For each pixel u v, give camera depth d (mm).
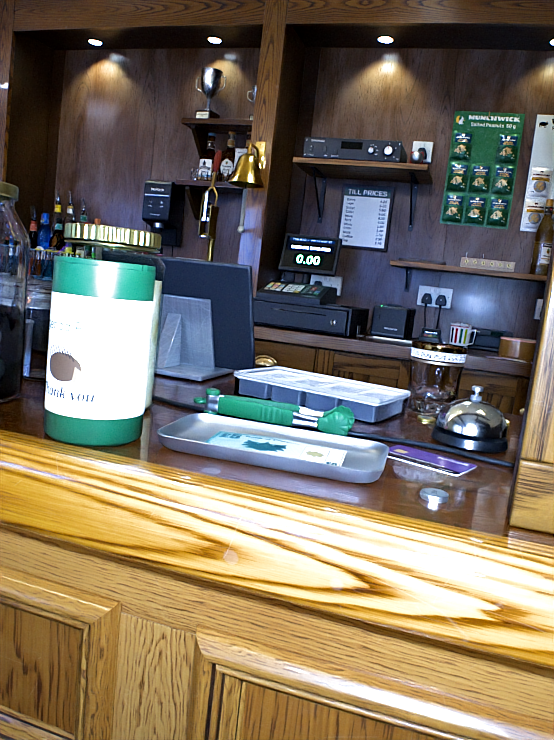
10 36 2919
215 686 557
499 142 2609
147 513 457
